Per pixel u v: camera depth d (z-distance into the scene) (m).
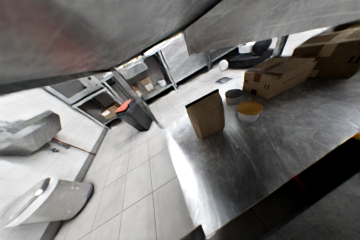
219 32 0.353
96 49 0.169
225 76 1.538
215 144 0.568
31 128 0.773
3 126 0.816
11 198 0.676
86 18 0.089
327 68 0.562
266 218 0.410
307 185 0.428
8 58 0.084
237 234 0.411
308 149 0.386
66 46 0.113
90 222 0.713
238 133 0.559
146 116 1.329
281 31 0.216
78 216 0.792
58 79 0.189
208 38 0.415
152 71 2.169
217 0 0.331
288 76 0.555
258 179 0.382
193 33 0.484
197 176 0.482
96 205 0.797
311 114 0.473
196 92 1.550
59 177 0.951
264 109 0.604
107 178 0.971
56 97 1.370
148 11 0.140
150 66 2.096
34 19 0.065
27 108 1.020
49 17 0.069
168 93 2.067
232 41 0.329
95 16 0.092
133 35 0.205
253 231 0.400
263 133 0.502
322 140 0.388
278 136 0.463
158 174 0.769
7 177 0.706
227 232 0.425
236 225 0.429
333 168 0.433
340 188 0.293
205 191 0.425
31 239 0.660
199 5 0.264
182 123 0.842
